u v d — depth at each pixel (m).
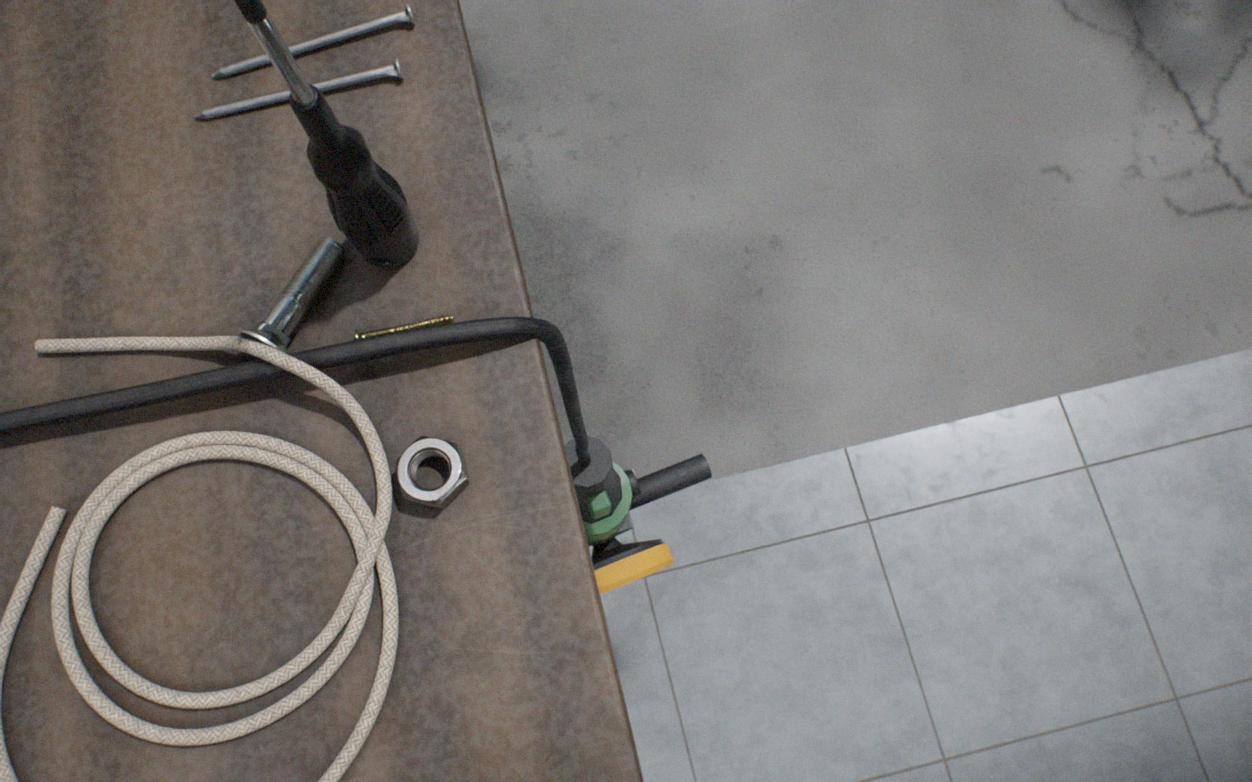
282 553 0.342
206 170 0.384
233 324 0.366
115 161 0.385
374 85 0.394
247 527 0.344
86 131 0.389
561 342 0.380
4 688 0.330
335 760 0.318
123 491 0.343
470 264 0.371
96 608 0.337
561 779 0.320
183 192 0.381
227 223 0.377
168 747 0.324
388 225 0.337
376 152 0.385
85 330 0.366
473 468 0.349
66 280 0.371
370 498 0.347
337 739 0.324
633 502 0.975
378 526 0.334
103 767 0.323
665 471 0.984
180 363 0.362
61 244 0.376
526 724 0.325
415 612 0.335
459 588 0.337
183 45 0.400
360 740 0.319
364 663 0.331
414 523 0.344
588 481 0.651
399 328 0.359
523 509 0.345
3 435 0.355
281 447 0.347
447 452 0.338
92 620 0.332
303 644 0.333
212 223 0.377
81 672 0.327
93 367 0.362
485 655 0.331
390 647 0.327
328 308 0.367
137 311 0.368
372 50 0.398
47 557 0.342
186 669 0.331
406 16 0.397
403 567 0.340
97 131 0.389
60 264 0.373
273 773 0.321
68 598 0.336
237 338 0.348
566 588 0.337
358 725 0.321
